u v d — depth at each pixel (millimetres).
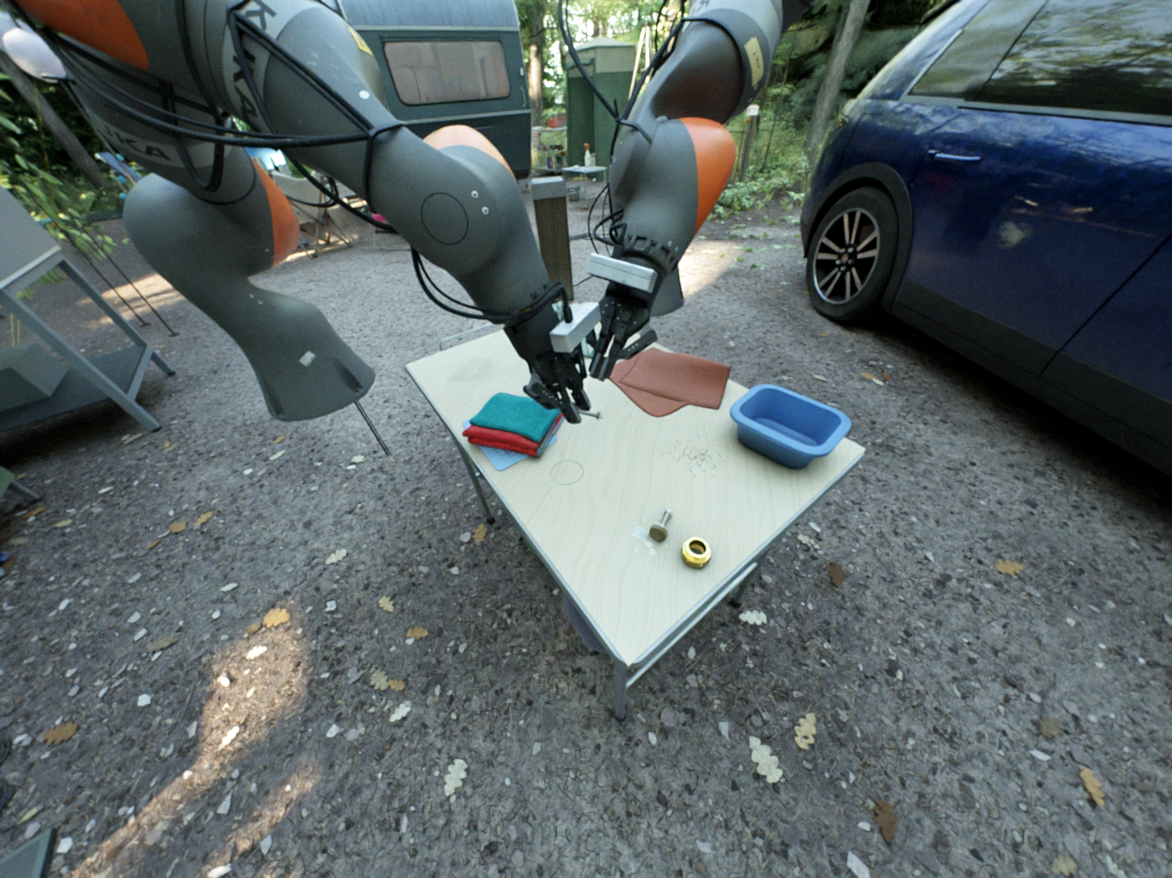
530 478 643
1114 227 1136
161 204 558
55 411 1796
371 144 315
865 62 7574
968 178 1512
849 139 2262
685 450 669
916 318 1839
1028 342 1387
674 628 449
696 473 627
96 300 2116
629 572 504
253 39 297
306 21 312
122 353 2239
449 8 4131
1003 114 1411
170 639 1168
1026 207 1339
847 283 2243
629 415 752
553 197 2450
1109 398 1197
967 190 1518
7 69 7209
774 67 9259
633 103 467
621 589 488
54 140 10010
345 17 3724
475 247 368
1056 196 1259
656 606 468
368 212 6340
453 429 757
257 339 710
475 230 358
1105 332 1180
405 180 331
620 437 705
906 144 1762
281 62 312
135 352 2237
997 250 1440
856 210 2088
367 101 319
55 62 2807
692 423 722
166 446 1899
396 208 345
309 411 801
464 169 336
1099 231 1168
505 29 4498
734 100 508
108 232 6639
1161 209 1048
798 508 562
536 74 9145
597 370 563
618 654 432
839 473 609
